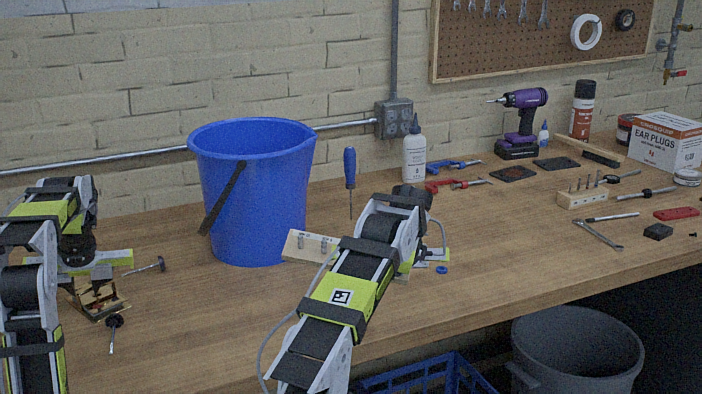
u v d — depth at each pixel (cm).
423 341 122.7
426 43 185.3
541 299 132.3
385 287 82.0
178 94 161.5
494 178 187.4
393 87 183.2
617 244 150.2
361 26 175.1
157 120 161.7
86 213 113.8
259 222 136.6
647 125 194.2
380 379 186.4
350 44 175.7
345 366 74.0
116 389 105.7
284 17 165.4
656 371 201.7
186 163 168.9
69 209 99.8
